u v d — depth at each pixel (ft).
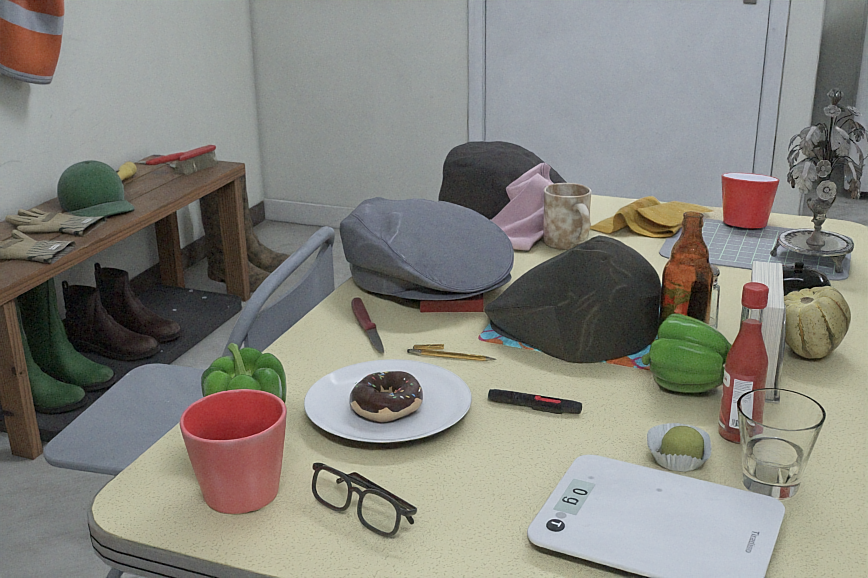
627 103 11.504
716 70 11.022
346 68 12.568
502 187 5.931
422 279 4.723
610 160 11.819
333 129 12.945
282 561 3.171
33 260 8.191
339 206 13.330
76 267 10.298
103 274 10.267
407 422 3.908
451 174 6.052
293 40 12.684
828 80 15.832
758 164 11.187
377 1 12.103
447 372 4.190
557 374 4.295
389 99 12.516
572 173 12.042
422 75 12.247
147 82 11.006
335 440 3.832
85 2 9.909
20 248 8.253
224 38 12.310
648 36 11.148
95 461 5.514
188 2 11.518
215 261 11.692
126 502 3.473
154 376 6.423
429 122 12.440
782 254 5.513
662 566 3.029
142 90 10.942
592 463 3.554
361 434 3.809
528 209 5.879
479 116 12.148
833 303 4.235
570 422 3.930
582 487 3.417
